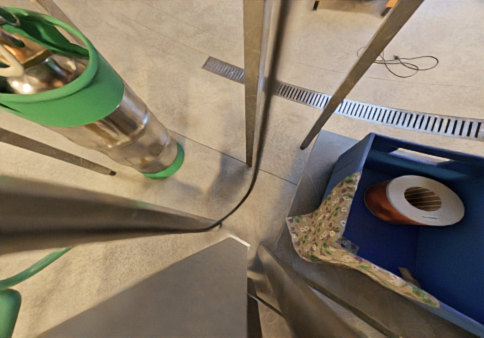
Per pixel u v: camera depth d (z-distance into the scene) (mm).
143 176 855
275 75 61
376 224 542
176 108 1019
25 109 406
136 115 540
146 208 183
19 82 432
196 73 1123
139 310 99
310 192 596
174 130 960
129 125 528
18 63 395
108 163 886
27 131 955
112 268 707
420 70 1042
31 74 430
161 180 844
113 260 718
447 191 486
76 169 876
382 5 1245
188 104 1030
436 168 505
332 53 1141
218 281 184
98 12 1295
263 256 466
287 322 175
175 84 1090
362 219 547
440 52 1074
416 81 1017
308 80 1072
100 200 132
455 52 1064
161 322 98
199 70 1132
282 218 757
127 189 831
